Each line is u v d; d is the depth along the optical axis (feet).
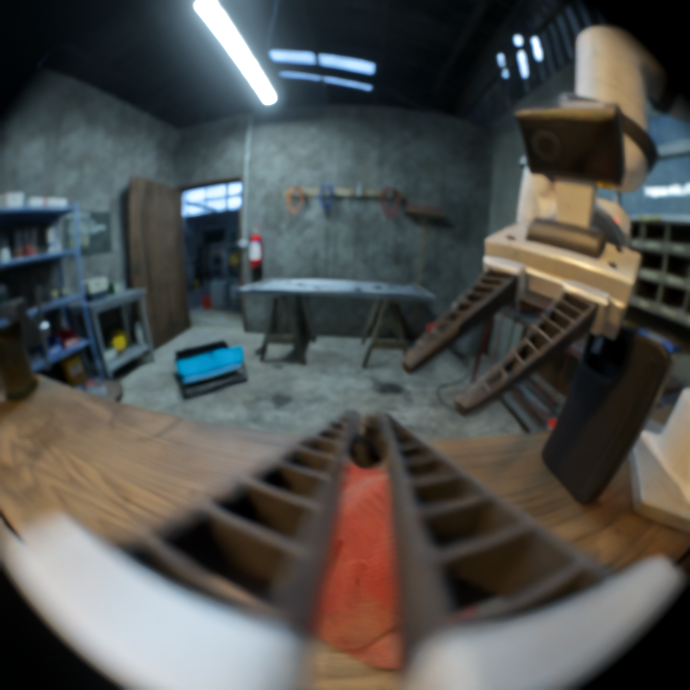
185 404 5.452
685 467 0.291
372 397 6.409
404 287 8.740
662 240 2.024
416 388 6.889
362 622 0.262
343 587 0.317
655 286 2.339
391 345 7.671
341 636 0.244
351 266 9.710
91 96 2.774
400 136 7.795
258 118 7.533
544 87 3.687
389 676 0.176
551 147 0.313
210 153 8.019
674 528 0.215
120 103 3.975
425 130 7.630
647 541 0.242
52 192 3.092
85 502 0.365
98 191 4.750
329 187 8.416
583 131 0.235
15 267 2.554
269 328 7.665
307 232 9.284
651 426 0.596
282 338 7.700
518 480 0.587
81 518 0.318
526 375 0.285
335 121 7.641
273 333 10.767
